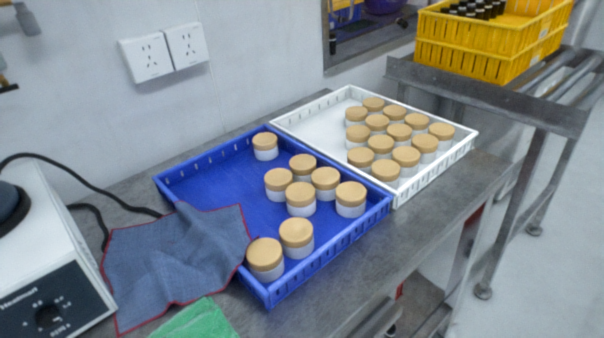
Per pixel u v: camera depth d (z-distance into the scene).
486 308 1.335
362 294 0.569
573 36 1.473
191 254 0.640
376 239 0.656
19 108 0.679
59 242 0.492
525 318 1.295
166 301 0.562
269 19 0.960
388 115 0.913
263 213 0.719
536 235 1.584
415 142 0.804
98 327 0.552
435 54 1.125
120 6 0.720
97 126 0.784
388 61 1.241
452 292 1.075
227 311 0.560
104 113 0.782
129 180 0.845
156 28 0.781
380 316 0.592
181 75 0.862
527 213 1.327
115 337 0.538
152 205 0.770
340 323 0.533
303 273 0.582
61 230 0.511
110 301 0.546
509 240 1.238
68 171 0.724
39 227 0.518
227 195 0.769
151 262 0.606
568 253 1.506
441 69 1.142
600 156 2.005
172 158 0.907
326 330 0.526
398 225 0.680
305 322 0.538
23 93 0.674
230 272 0.573
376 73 1.365
